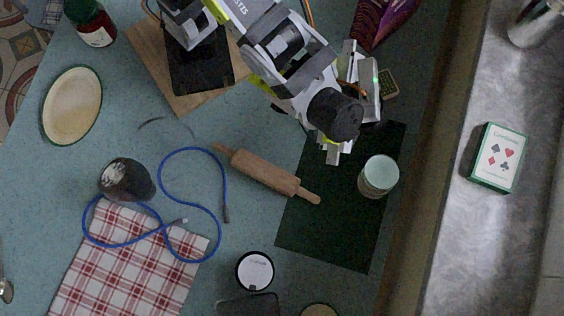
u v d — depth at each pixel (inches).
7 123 66.20
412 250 30.70
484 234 24.84
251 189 33.91
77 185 33.93
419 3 35.62
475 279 24.31
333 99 21.13
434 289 24.18
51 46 36.46
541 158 25.81
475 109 26.46
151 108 35.31
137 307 31.78
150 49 35.70
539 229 24.91
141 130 34.91
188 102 34.73
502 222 24.99
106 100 35.45
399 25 35.56
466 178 25.40
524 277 24.34
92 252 32.54
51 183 33.96
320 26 36.93
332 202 33.53
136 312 31.71
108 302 31.85
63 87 35.38
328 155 28.02
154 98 35.50
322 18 37.09
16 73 67.95
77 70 35.58
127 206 33.59
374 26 32.56
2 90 67.35
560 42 27.43
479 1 32.87
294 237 32.95
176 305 31.84
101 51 36.38
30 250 32.86
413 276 28.77
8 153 34.47
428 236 28.20
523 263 24.50
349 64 26.54
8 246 32.91
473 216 25.06
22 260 32.70
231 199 33.73
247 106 35.37
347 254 32.69
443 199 25.83
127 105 35.36
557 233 22.19
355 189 33.75
